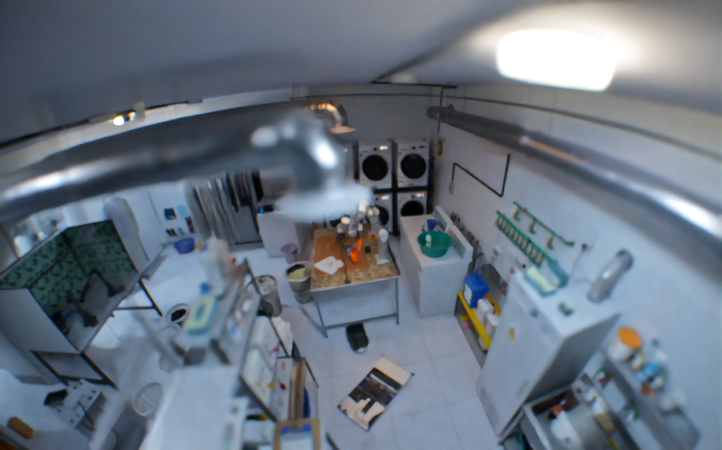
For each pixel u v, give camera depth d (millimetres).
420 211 5322
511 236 2707
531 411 1665
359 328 3368
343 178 1116
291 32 513
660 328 1217
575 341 1443
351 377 2757
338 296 3914
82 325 1693
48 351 1269
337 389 2605
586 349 1603
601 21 315
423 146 4711
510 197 2783
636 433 1286
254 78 1515
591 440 1530
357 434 2192
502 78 1740
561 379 1776
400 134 5146
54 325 1201
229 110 2542
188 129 789
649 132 1177
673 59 365
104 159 664
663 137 1096
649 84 699
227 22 351
